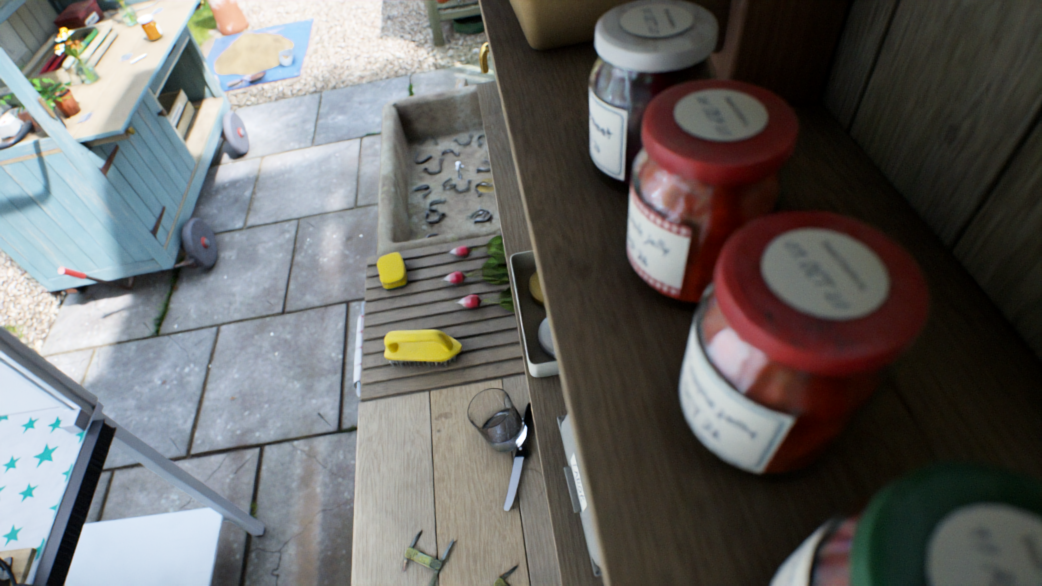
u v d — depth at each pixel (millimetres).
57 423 1212
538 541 930
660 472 247
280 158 3292
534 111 432
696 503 236
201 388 2313
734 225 247
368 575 927
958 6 266
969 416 244
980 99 265
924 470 140
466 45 3893
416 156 1887
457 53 3834
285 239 2830
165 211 2529
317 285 2600
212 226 2971
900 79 317
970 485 135
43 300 2792
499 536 943
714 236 253
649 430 260
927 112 301
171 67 2768
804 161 362
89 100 2205
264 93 3815
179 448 2144
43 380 1099
